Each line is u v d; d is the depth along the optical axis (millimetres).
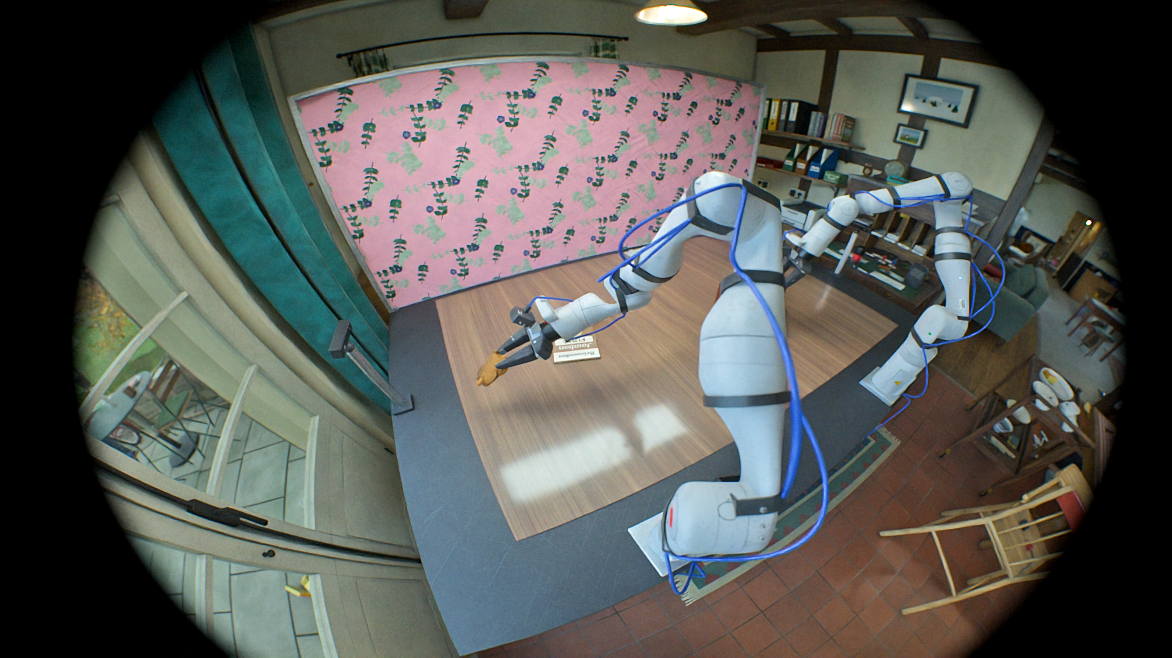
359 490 961
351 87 542
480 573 450
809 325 976
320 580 500
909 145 1301
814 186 2162
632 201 1299
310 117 543
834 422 675
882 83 1175
